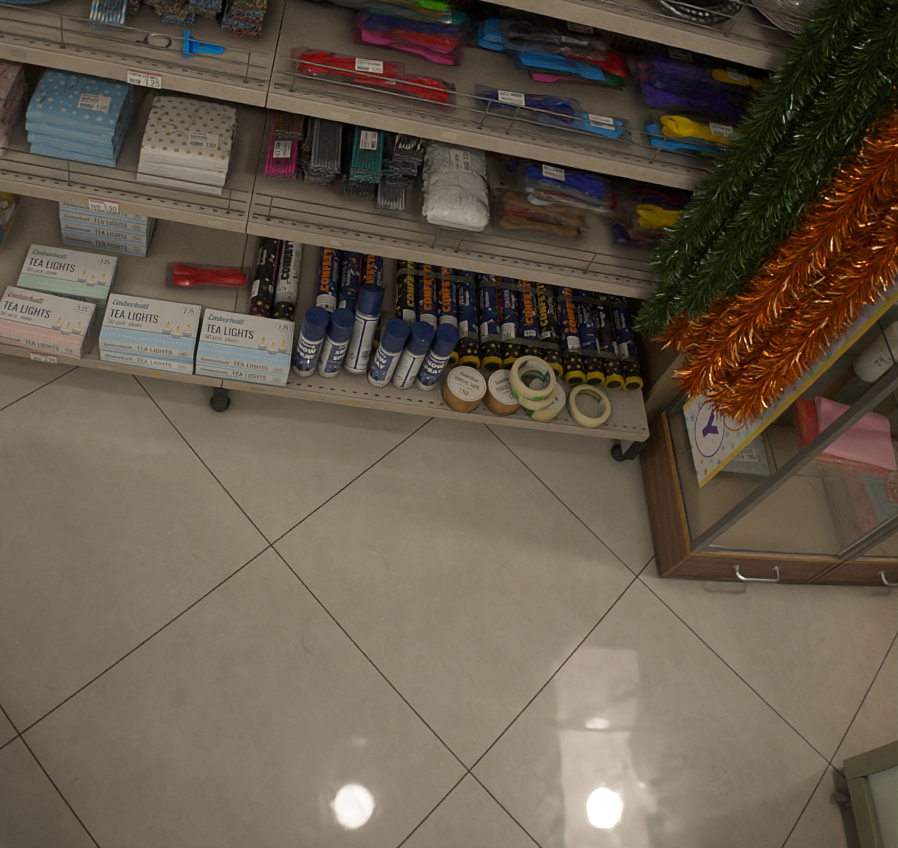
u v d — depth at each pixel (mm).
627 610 1896
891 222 1325
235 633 1653
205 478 1852
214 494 1833
